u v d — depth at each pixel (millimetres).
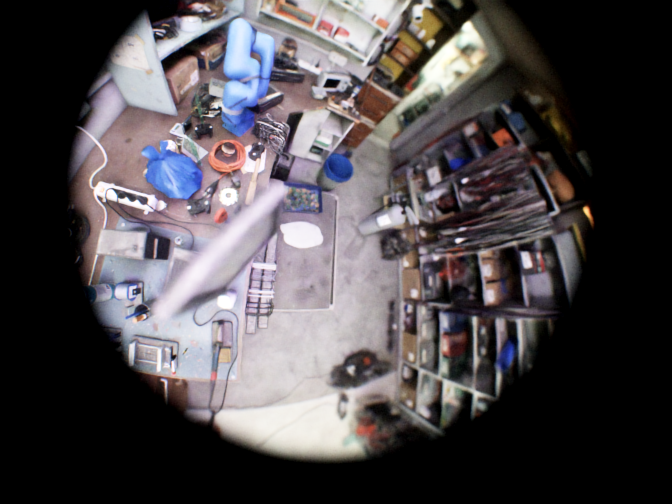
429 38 1229
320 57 1273
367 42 1113
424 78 3536
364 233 1944
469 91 1682
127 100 469
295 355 1126
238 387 814
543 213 645
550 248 771
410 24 1012
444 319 1234
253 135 798
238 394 785
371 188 2341
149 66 369
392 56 1319
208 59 743
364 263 1821
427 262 1754
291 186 1538
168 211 494
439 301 1447
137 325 299
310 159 2001
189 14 476
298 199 1513
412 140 2711
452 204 1636
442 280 1604
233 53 366
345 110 1255
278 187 249
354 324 1479
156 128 553
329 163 1800
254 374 917
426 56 1292
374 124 2053
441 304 1317
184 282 144
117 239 269
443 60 2883
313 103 1127
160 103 533
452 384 942
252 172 726
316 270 1380
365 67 1338
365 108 1814
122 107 468
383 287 1812
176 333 358
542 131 870
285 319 1232
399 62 1364
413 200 1625
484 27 953
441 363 1052
